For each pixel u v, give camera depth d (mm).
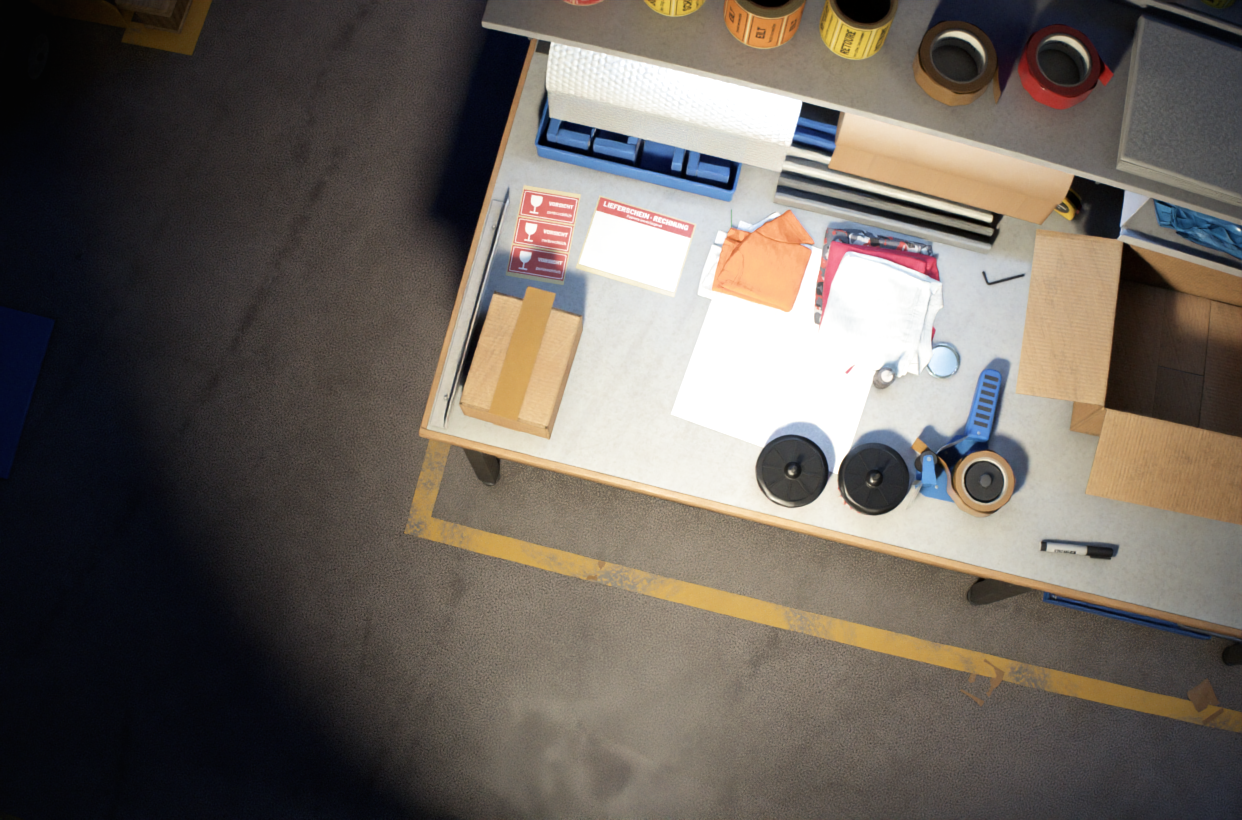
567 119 2846
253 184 3740
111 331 3677
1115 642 3533
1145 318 2793
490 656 3537
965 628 3542
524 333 2691
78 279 3701
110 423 3637
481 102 3774
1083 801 3467
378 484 3608
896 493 2704
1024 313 2800
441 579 3569
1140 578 2712
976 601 3496
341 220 3722
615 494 3602
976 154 2432
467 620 3552
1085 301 2604
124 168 3751
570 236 2827
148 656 3538
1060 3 2196
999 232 2828
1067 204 2776
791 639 3541
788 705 3514
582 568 3571
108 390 3651
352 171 3744
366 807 3476
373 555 3579
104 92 3789
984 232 2798
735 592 3561
